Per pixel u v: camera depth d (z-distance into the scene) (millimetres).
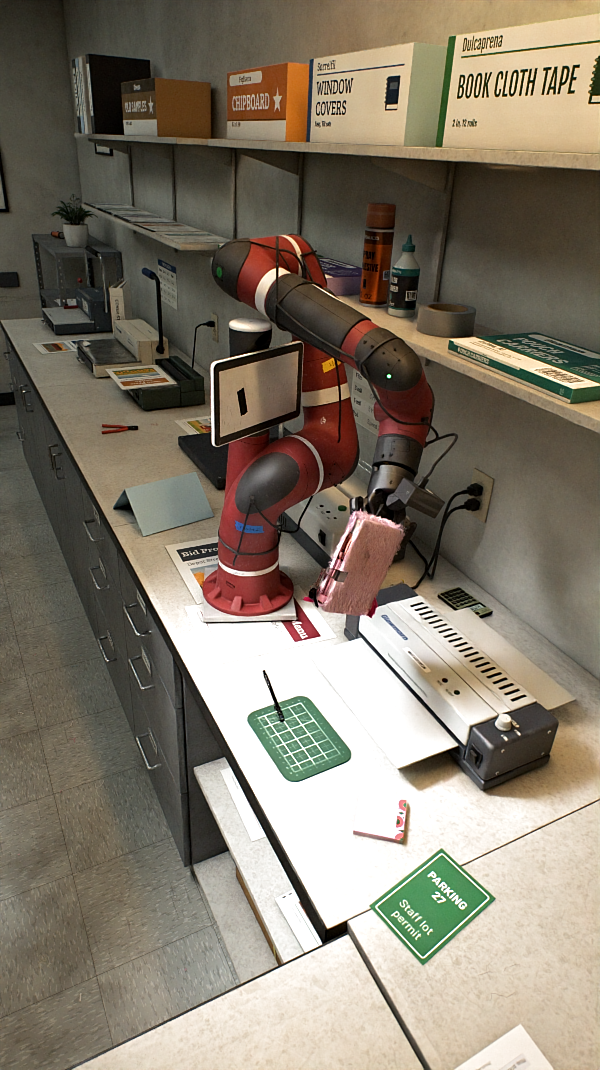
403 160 1461
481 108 1102
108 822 2113
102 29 3689
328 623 1541
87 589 2673
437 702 1212
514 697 1202
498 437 1552
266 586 1538
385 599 1447
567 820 1110
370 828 1069
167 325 3626
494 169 1417
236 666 1401
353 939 941
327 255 2063
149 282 3776
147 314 3929
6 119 4491
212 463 2181
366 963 916
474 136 1127
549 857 1049
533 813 1119
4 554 3426
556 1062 812
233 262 1267
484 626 1476
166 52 2924
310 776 1162
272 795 1127
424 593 1663
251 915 1767
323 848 1046
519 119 1041
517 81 1031
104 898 1901
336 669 1333
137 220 3058
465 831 1083
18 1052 1574
